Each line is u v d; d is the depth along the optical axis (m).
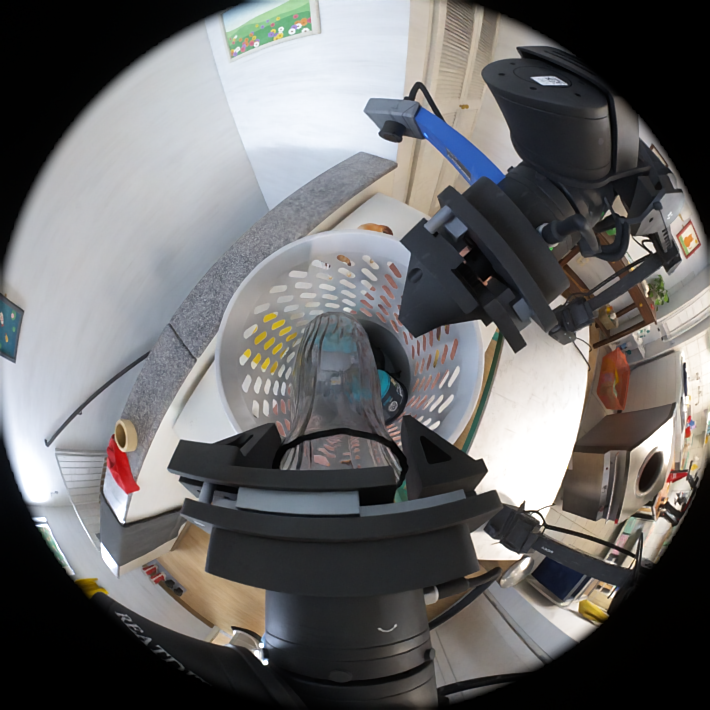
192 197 0.923
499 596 0.589
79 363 0.633
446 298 0.102
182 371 0.464
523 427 0.512
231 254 0.545
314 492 0.062
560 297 0.615
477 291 0.111
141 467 0.407
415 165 0.742
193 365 0.485
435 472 0.088
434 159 0.826
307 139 0.726
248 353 0.479
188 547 0.921
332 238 0.264
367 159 0.653
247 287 0.247
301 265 0.287
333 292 0.365
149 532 0.494
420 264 0.100
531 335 0.578
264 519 0.050
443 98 0.445
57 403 0.426
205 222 1.147
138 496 0.421
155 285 1.073
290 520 0.051
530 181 0.067
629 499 0.329
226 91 0.453
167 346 0.481
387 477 0.064
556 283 0.070
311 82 0.396
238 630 0.591
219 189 1.051
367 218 0.637
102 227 0.472
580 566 0.100
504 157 0.956
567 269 1.218
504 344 0.572
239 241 0.556
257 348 0.299
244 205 1.330
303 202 0.588
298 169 0.961
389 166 0.639
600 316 1.091
